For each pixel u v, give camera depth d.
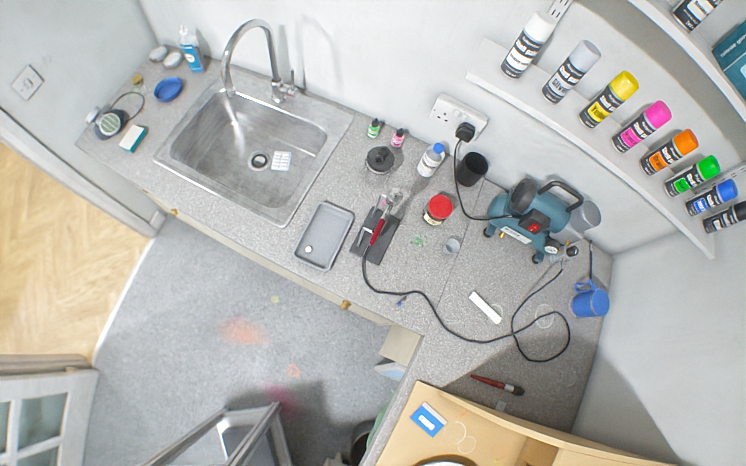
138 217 1.419
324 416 1.505
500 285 0.871
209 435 1.379
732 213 0.416
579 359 0.836
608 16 0.371
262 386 1.507
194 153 0.993
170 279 1.590
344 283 0.815
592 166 0.708
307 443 1.448
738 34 0.189
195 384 1.451
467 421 0.737
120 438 1.265
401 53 0.695
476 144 0.875
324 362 1.589
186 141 0.924
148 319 1.505
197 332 1.534
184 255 1.641
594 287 0.813
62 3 0.495
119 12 0.726
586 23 0.409
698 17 0.206
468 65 0.643
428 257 0.866
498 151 0.855
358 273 0.828
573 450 0.353
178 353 1.483
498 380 0.790
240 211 0.832
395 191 0.642
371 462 0.689
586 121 0.497
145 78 0.925
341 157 0.919
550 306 0.874
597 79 0.497
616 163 0.498
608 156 0.499
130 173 0.816
